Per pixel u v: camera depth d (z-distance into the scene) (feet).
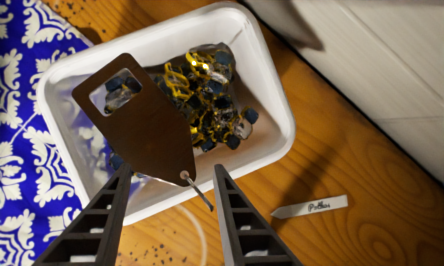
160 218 1.154
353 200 1.253
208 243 1.180
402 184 1.280
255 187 1.198
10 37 1.067
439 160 1.165
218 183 0.559
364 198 1.259
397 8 0.709
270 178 1.205
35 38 1.077
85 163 0.834
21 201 1.085
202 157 1.169
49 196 1.097
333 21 0.908
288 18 1.063
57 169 1.097
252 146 0.988
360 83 1.095
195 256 1.175
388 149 1.268
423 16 0.679
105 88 1.061
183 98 0.979
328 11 0.886
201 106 1.031
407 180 1.283
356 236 1.259
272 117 0.932
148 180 1.140
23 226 1.088
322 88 1.223
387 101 1.071
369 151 1.257
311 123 1.221
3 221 1.079
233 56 1.038
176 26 0.821
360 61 0.983
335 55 1.055
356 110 1.245
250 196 1.197
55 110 0.792
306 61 1.239
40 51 1.081
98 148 0.973
